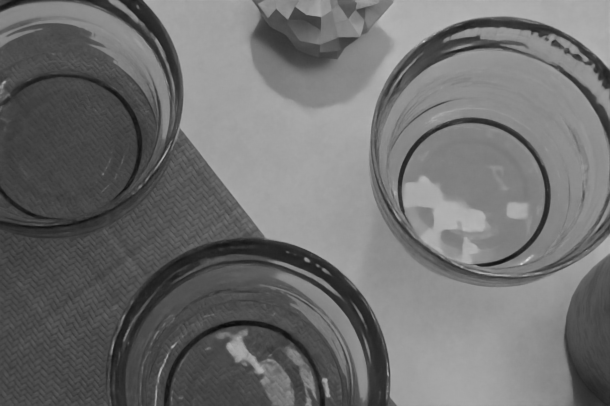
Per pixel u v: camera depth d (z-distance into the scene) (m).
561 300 0.593
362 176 0.600
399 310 0.589
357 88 0.608
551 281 0.595
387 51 0.612
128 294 0.582
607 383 0.557
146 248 0.587
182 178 0.594
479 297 0.592
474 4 0.619
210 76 0.605
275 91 0.605
